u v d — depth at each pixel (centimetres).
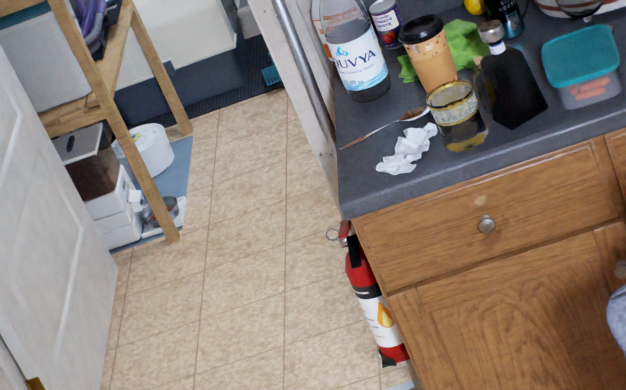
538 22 301.9
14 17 451.2
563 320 286.7
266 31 324.7
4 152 418.0
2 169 412.1
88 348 428.1
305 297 429.1
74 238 449.5
